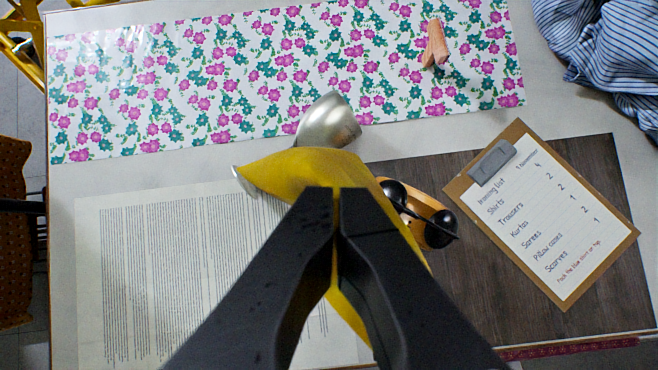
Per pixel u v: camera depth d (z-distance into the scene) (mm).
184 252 496
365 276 83
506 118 508
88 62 537
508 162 493
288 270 77
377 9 533
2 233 775
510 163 493
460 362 61
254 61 529
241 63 529
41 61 1051
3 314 751
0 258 759
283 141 513
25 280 803
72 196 512
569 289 469
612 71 460
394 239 85
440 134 507
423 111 511
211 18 540
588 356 1153
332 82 521
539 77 514
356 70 522
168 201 506
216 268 492
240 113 519
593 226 479
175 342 481
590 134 501
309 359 473
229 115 520
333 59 525
